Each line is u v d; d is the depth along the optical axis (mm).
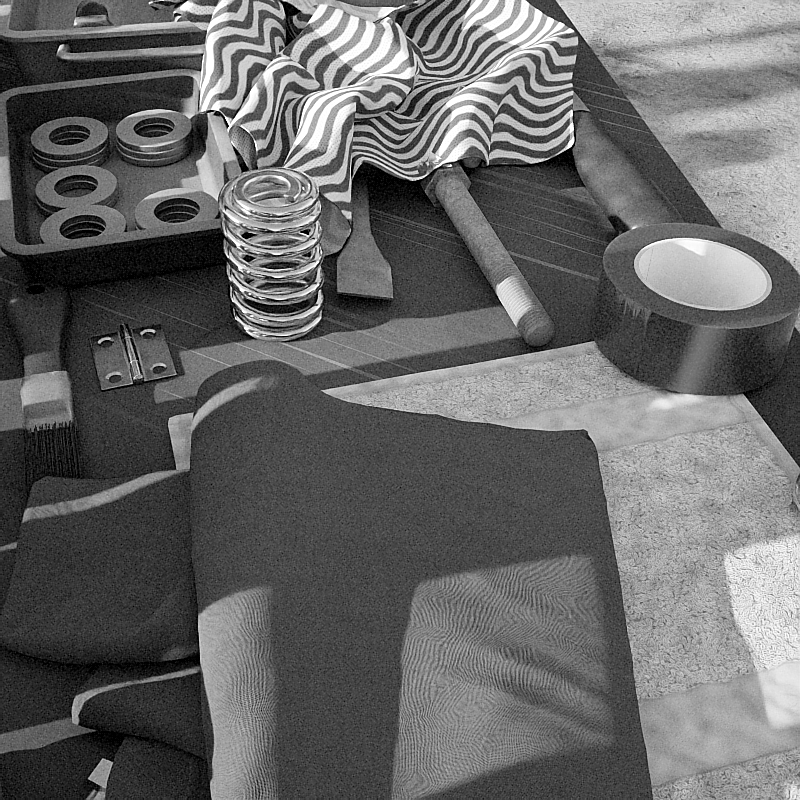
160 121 696
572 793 362
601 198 638
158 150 672
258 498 419
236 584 395
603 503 466
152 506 458
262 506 417
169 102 709
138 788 368
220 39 672
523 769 366
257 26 703
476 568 424
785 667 423
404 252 622
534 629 407
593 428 515
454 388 535
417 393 531
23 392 518
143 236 574
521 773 365
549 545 436
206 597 395
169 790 373
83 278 588
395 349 562
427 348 562
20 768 395
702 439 511
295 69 671
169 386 540
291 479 430
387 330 572
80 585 443
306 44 703
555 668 395
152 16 828
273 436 439
